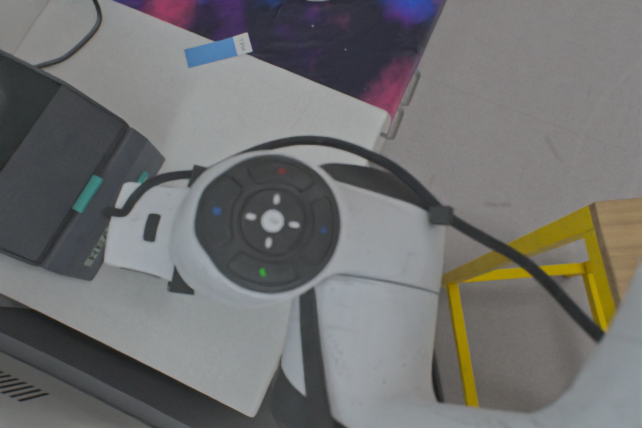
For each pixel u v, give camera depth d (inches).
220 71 26.60
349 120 25.56
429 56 65.11
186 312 23.25
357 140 25.25
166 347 22.87
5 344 29.79
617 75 63.30
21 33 27.26
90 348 35.43
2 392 23.81
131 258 13.52
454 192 60.06
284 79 26.33
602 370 6.06
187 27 27.36
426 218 11.34
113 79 26.70
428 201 11.18
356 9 27.24
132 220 13.71
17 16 26.67
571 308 10.02
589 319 9.76
